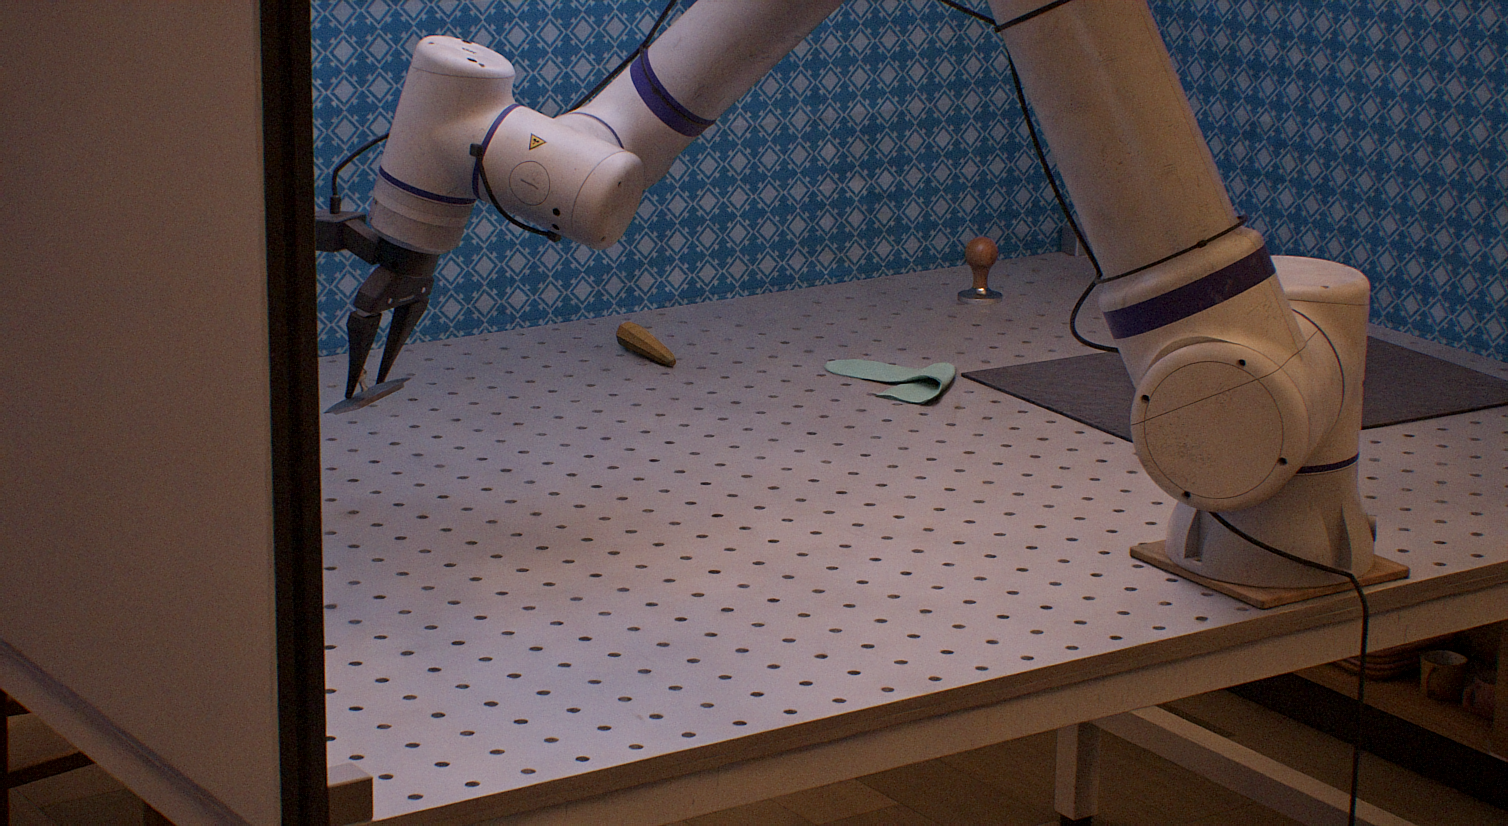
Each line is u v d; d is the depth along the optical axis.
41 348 2.761
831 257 4.308
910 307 4.200
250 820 2.537
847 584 3.121
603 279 4.115
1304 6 4.172
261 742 2.498
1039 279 4.363
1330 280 3.079
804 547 3.230
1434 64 3.999
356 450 3.540
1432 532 3.307
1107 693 2.975
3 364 2.841
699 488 3.418
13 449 2.850
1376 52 4.078
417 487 3.406
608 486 3.420
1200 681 3.039
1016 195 4.460
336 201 3.279
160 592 2.621
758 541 3.246
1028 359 3.953
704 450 3.554
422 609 3.033
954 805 4.822
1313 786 4.319
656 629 2.989
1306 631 3.103
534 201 3.143
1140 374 2.944
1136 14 2.905
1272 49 4.232
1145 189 2.899
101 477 2.691
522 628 2.986
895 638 2.975
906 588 3.113
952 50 4.340
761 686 2.849
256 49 2.339
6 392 2.844
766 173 4.217
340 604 3.044
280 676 2.471
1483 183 3.959
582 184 3.121
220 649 2.538
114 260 2.604
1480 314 3.994
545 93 4.003
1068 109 2.906
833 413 3.706
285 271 2.395
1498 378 3.883
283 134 2.377
